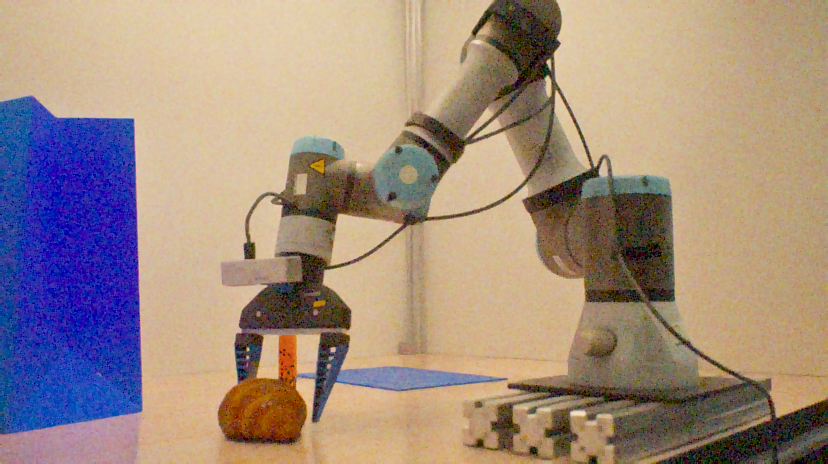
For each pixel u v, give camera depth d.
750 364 1.316
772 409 0.692
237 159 1.486
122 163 0.936
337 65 1.694
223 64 1.477
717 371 1.335
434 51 1.835
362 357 1.693
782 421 0.861
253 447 0.709
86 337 0.895
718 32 1.385
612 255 0.762
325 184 0.864
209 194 1.435
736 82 1.359
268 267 0.785
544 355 1.587
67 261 0.894
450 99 0.797
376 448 0.699
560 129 0.910
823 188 1.256
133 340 0.929
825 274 1.247
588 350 0.726
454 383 1.173
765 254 1.310
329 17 1.685
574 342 0.812
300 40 1.621
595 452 0.620
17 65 1.198
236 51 1.500
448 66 1.804
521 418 0.669
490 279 1.689
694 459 0.687
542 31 0.804
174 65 1.399
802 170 1.279
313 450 0.693
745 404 0.833
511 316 1.647
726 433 0.756
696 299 1.384
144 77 1.354
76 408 0.861
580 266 0.860
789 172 1.292
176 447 0.712
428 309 1.802
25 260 0.820
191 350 1.387
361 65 1.748
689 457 0.680
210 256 1.429
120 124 0.938
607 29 1.533
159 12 1.384
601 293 0.777
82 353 0.890
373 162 1.756
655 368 0.735
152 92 1.364
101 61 1.299
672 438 0.685
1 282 0.816
